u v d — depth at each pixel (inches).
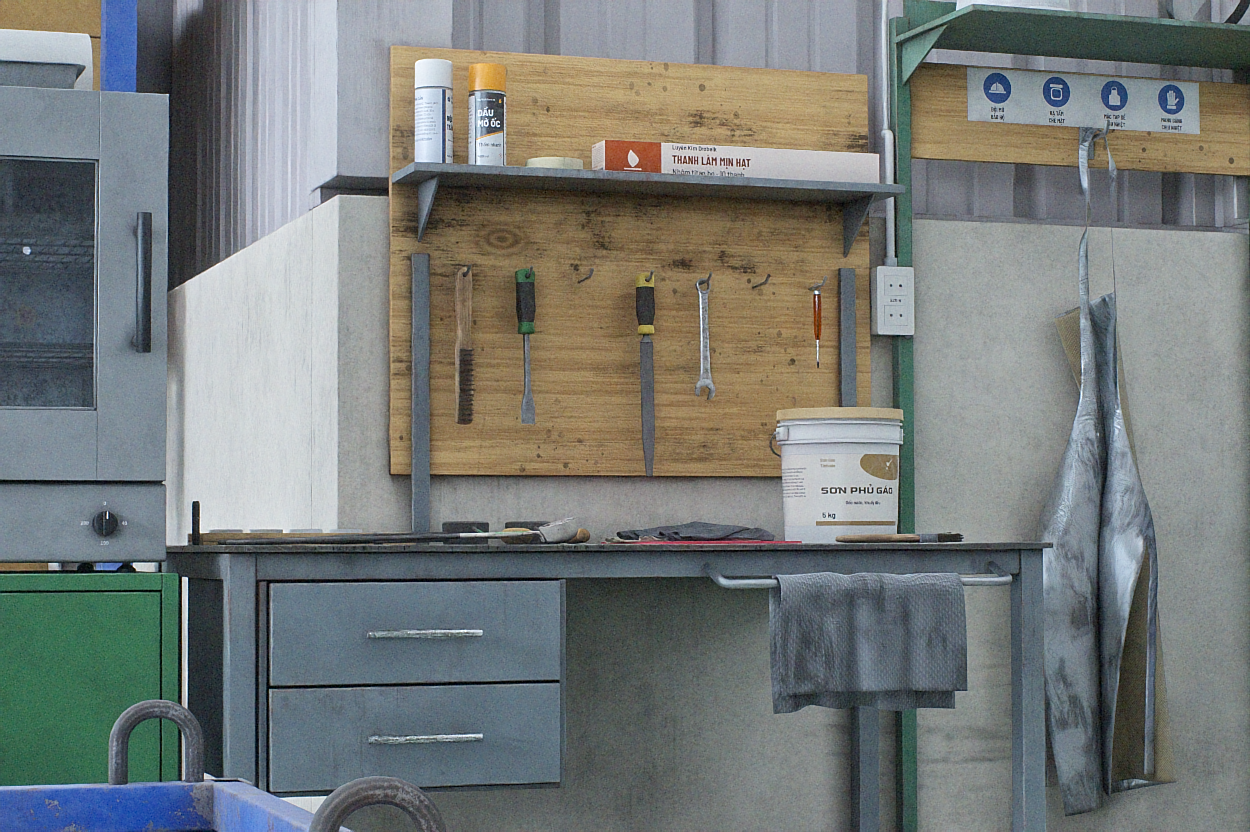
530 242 177.15
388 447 173.82
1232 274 196.51
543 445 176.72
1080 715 185.07
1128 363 193.08
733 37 190.79
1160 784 189.18
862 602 153.00
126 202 146.50
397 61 174.65
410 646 146.39
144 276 144.24
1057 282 191.42
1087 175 189.38
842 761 183.69
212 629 157.77
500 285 176.28
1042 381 190.57
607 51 187.56
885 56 187.09
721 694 180.89
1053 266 191.37
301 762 143.97
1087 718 185.25
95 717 143.10
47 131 145.22
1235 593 195.17
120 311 146.08
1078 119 191.62
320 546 144.84
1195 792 193.16
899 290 185.21
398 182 173.72
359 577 146.29
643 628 179.21
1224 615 194.75
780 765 182.10
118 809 83.62
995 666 188.11
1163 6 204.58
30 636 142.14
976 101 188.85
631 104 180.13
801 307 183.64
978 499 188.33
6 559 143.66
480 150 172.18
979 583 156.16
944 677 154.48
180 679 166.73
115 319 145.96
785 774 182.19
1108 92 192.59
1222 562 194.93
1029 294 190.58
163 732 144.31
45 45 160.70
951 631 154.93
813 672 151.67
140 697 143.99
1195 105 195.06
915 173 195.19
